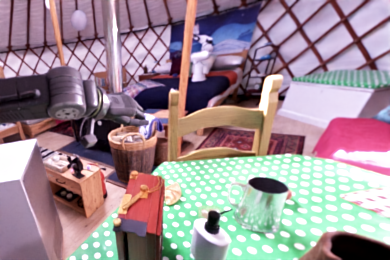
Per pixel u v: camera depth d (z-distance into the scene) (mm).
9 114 334
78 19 3776
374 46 2744
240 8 3610
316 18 3105
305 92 2811
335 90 2510
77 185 1668
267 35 3539
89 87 352
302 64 3332
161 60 4828
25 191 940
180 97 2032
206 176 891
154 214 447
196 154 1051
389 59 2666
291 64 3434
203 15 4067
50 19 4086
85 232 1676
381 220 622
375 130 1732
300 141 2423
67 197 2017
